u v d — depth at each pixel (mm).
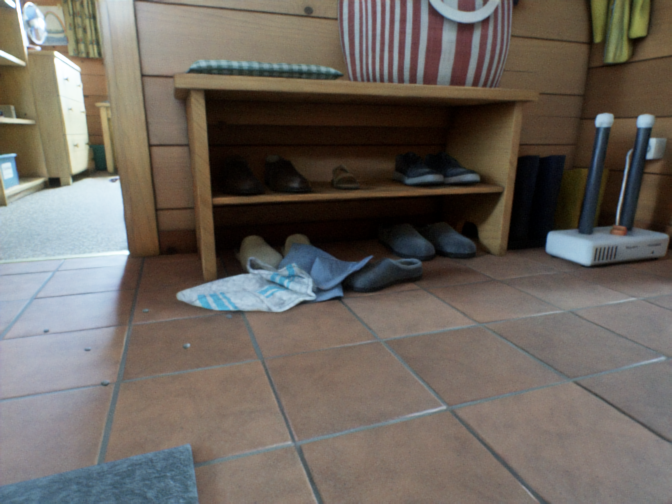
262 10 1186
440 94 1053
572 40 1535
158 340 749
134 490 420
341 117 1295
